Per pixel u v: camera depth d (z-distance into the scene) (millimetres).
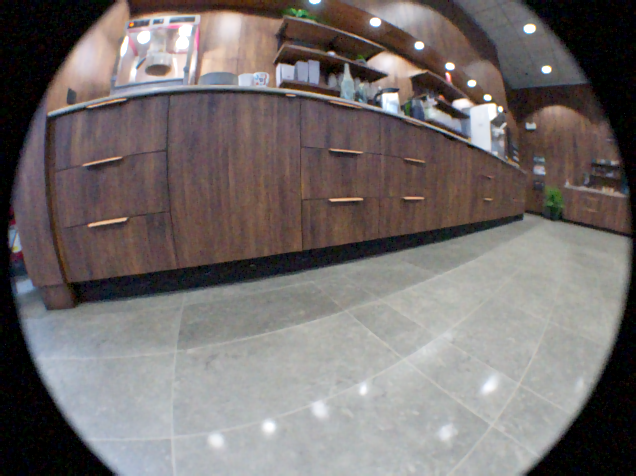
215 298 864
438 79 1966
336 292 938
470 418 303
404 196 1360
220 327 672
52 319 458
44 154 397
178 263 848
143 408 306
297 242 1085
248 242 972
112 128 573
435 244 1643
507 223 2702
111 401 283
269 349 586
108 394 298
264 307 815
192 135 755
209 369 482
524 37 1872
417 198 1386
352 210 1194
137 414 284
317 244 1139
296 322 724
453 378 429
